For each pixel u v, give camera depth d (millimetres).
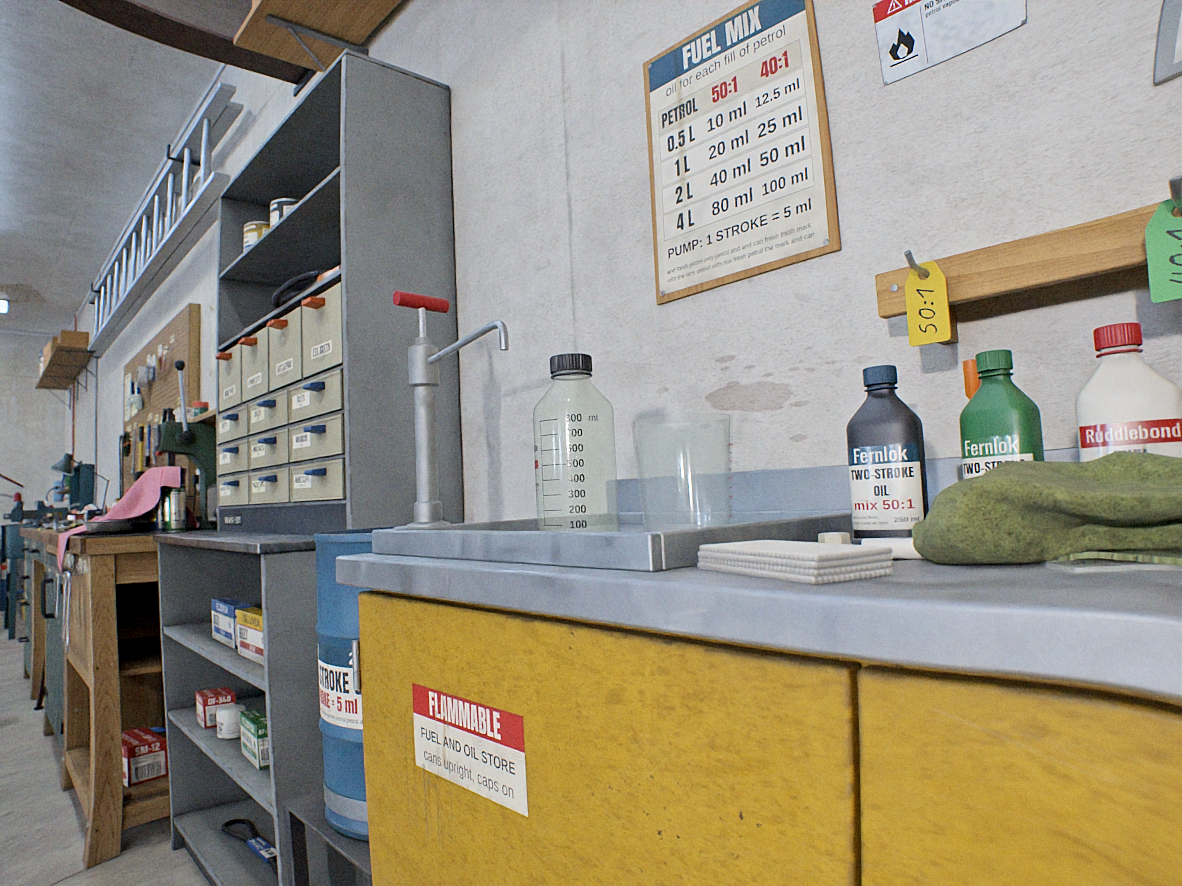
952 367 839
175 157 3162
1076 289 737
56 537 2417
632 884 535
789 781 439
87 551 1918
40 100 3450
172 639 1975
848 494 893
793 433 997
